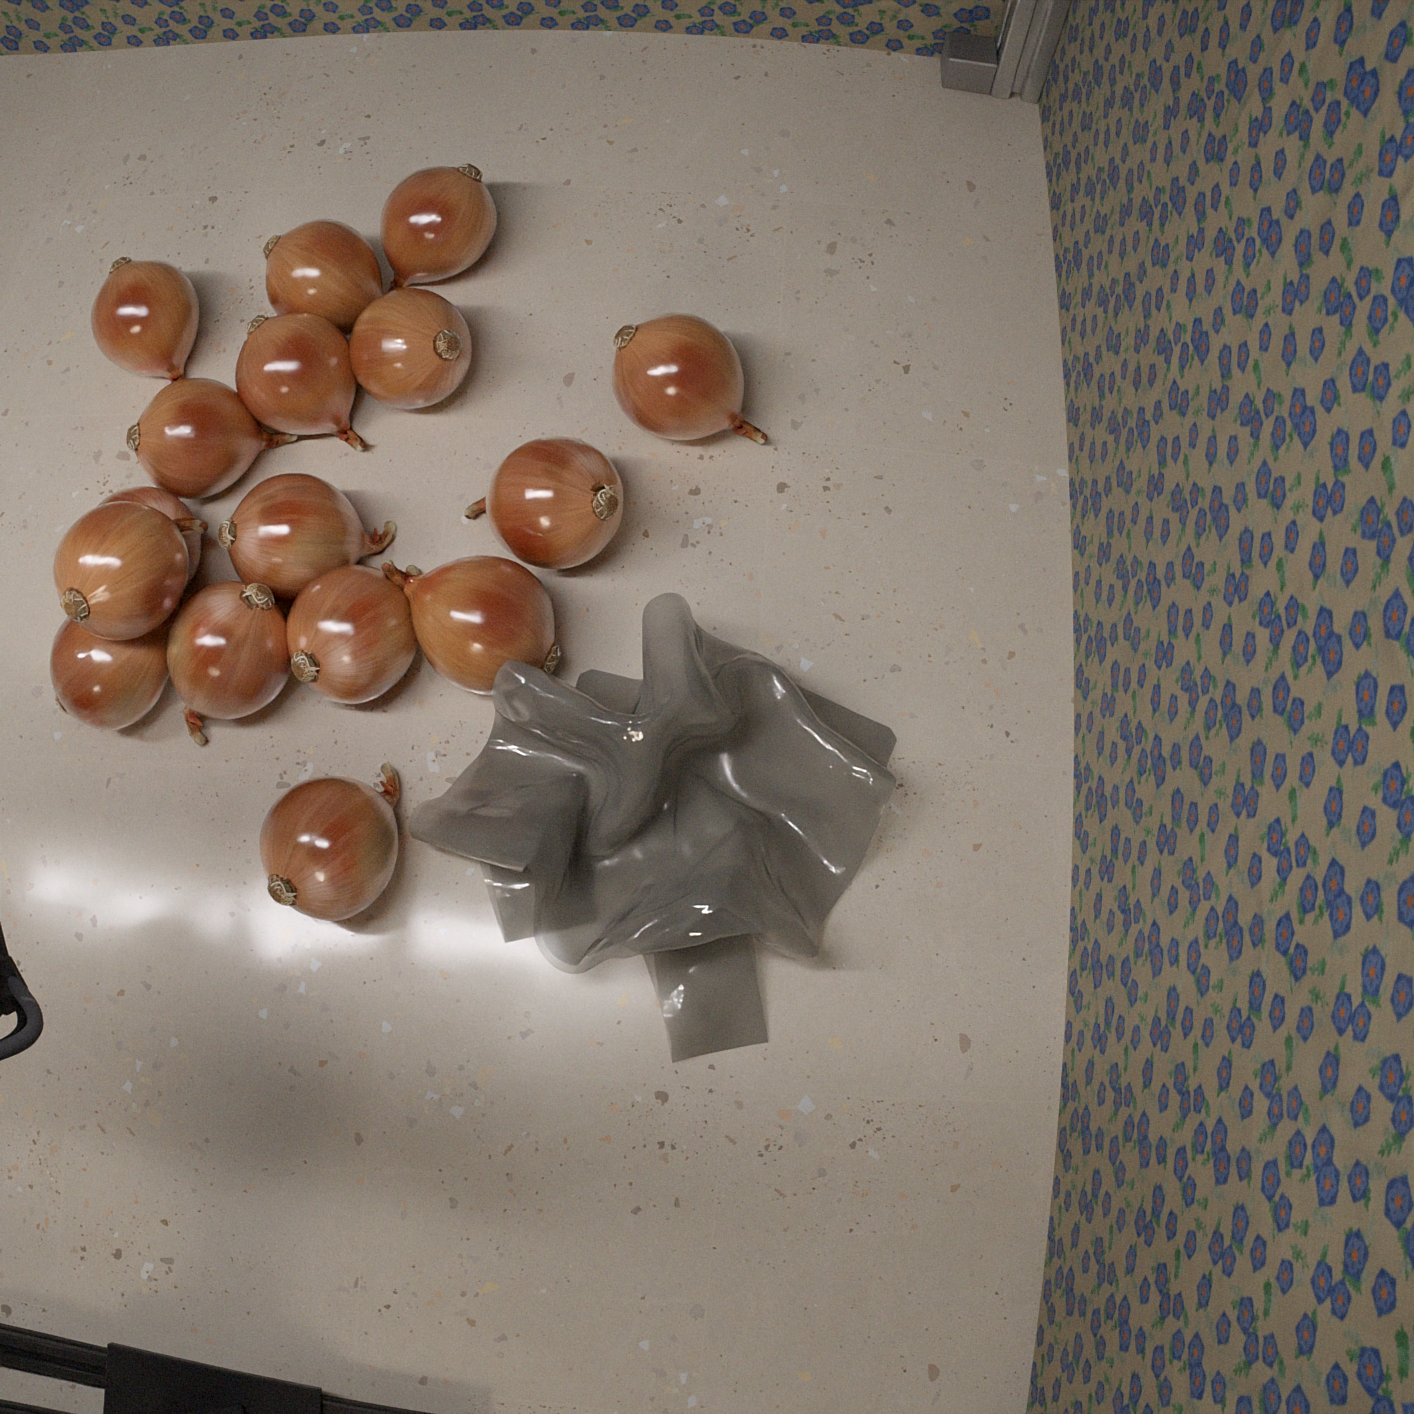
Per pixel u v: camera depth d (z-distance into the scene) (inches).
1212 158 20.19
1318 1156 14.36
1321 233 15.86
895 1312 25.76
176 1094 26.79
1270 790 17.65
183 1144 26.49
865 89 34.39
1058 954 27.91
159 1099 26.74
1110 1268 21.66
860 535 30.48
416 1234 26.12
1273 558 18.01
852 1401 25.19
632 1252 26.11
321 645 26.63
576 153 33.56
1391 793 13.81
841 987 27.70
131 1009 27.28
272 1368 25.13
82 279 32.58
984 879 28.35
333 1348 25.33
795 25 34.16
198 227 32.99
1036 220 33.16
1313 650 16.43
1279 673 17.61
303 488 27.61
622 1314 25.73
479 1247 26.08
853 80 34.49
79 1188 26.09
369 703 29.27
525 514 27.53
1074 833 28.46
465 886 28.20
